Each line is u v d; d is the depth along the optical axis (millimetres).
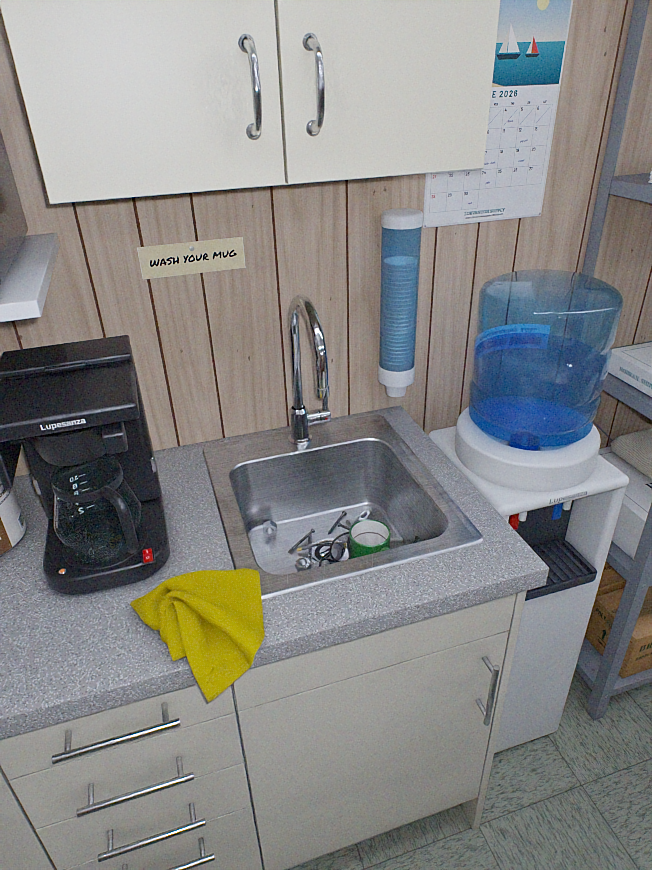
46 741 880
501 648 1127
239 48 756
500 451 1202
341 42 788
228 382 1305
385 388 1439
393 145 873
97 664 847
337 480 1367
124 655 859
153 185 802
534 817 1502
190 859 1154
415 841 1464
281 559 1264
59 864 1035
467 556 1012
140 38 721
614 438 1778
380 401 1453
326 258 1236
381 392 1442
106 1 694
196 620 870
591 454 1192
